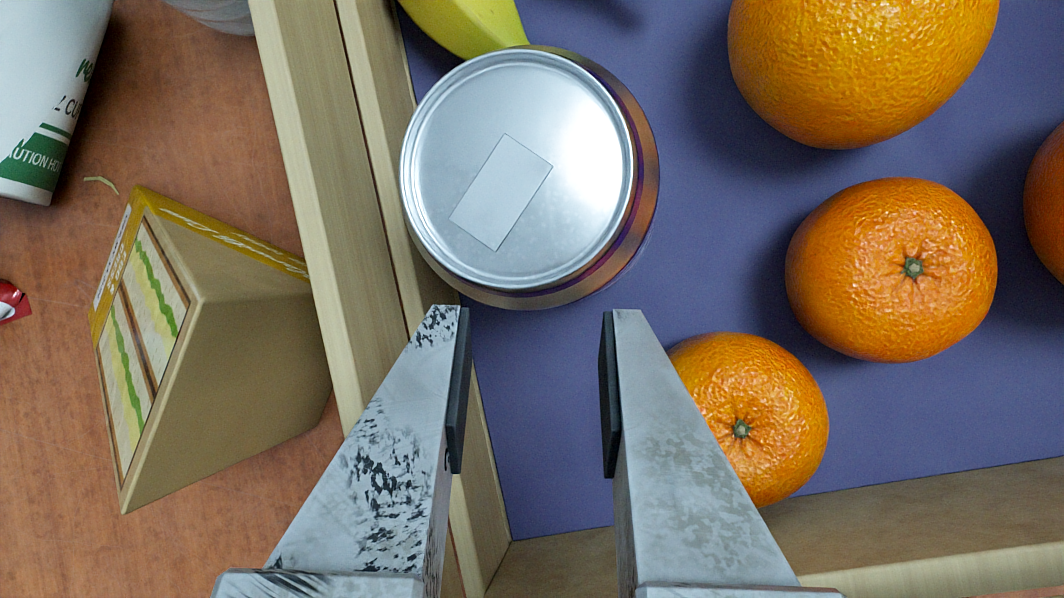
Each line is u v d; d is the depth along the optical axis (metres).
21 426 0.347
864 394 0.272
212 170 0.325
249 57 0.319
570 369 0.290
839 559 0.218
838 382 0.273
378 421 0.138
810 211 0.272
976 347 0.264
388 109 0.261
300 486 0.324
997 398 0.264
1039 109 0.258
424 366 0.149
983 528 0.218
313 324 0.270
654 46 0.279
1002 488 0.245
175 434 0.210
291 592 0.109
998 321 0.263
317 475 0.322
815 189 0.271
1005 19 0.258
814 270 0.234
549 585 0.245
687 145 0.279
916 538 0.221
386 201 0.252
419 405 0.141
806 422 0.236
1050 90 0.257
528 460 0.295
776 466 0.235
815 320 0.240
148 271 0.255
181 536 0.335
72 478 0.344
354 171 0.216
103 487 0.341
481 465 0.281
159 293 0.234
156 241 0.258
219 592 0.109
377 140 0.252
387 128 0.256
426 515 0.123
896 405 0.270
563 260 0.170
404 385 0.145
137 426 0.212
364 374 0.192
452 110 0.172
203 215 0.319
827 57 0.208
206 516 0.333
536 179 0.169
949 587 0.205
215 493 0.331
